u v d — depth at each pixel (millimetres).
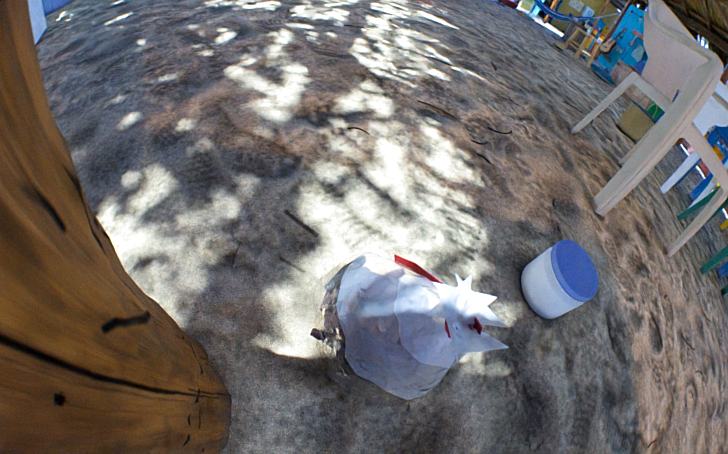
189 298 327
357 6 1365
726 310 731
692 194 1473
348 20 1165
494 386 366
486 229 564
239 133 554
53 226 52
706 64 322
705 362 473
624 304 534
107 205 385
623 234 723
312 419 285
